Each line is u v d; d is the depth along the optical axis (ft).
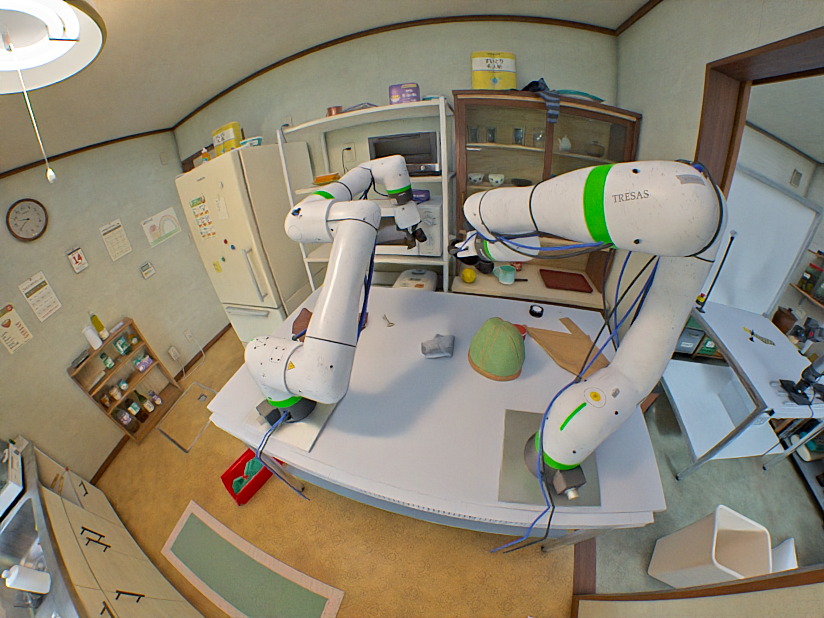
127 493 3.384
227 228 3.729
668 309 1.055
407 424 2.262
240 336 5.676
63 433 2.680
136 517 3.006
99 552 1.333
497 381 2.572
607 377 1.412
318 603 2.530
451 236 5.078
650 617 0.885
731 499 2.212
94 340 3.482
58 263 2.607
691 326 5.092
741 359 2.278
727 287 3.342
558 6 1.634
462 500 1.665
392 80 3.487
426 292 4.089
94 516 1.937
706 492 2.633
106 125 2.288
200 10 1.106
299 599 2.545
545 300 4.035
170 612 1.389
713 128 1.032
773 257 2.294
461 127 3.119
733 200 2.363
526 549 3.084
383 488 1.798
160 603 1.418
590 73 2.446
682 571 1.457
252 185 3.442
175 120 4.193
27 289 1.920
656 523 2.677
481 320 3.416
